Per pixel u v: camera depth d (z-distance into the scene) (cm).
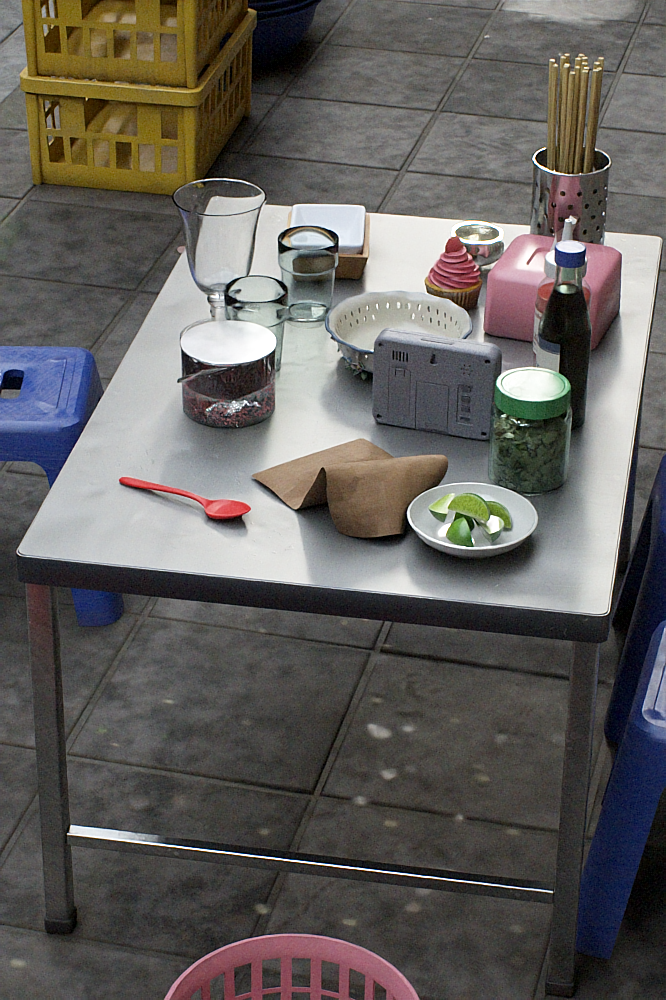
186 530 231.2
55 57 408.5
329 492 228.5
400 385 246.9
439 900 255.7
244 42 433.1
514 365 262.0
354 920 252.8
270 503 235.8
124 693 287.9
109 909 253.9
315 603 223.8
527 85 466.1
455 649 296.8
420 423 248.3
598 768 276.6
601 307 264.4
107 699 286.8
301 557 227.2
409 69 473.0
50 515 233.4
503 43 486.5
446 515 227.9
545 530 232.0
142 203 414.8
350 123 447.9
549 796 271.5
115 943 249.5
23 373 303.6
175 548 228.4
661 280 390.3
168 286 278.3
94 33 428.4
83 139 438.3
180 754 277.5
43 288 384.9
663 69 474.6
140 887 257.1
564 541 230.3
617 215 412.4
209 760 276.5
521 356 263.9
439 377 245.0
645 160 434.0
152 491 237.6
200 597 225.7
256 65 471.6
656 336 372.7
